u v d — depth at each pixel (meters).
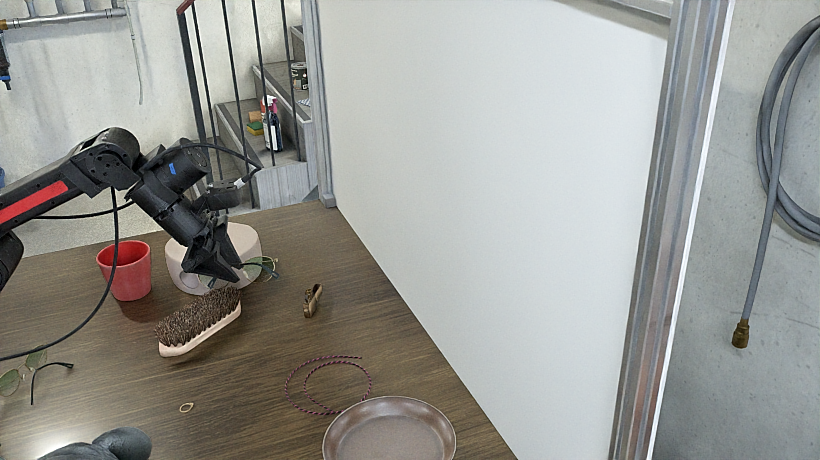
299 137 3.301
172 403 1.261
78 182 1.006
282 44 4.004
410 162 1.310
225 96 4.002
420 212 1.315
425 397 1.260
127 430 0.956
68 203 3.789
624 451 0.782
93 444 0.904
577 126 0.792
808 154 1.203
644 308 0.696
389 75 1.319
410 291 1.466
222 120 3.812
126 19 3.634
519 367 1.058
